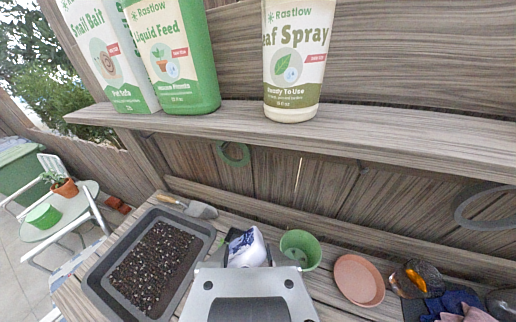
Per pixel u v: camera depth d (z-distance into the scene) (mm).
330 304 355
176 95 218
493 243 319
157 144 640
